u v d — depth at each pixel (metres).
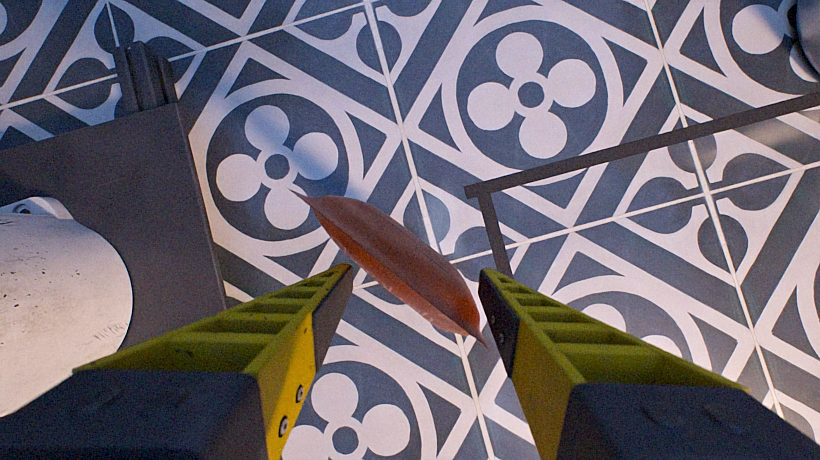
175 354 0.055
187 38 0.299
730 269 0.270
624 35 0.282
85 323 0.225
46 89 0.303
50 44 0.305
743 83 0.276
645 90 0.280
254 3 0.298
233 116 0.294
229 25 0.298
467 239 0.281
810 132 0.272
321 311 0.073
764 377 0.266
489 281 0.096
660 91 0.279
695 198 0.274
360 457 0.277
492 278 0.097
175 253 0.254
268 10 0.297
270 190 0.290
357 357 0.280
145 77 0.267
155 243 0.255
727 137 0.275
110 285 0.241
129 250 0.255
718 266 0.271
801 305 0.267
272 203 0.289
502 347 0.078
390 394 0.278
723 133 0.275
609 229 0.276
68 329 0.216
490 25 0.288
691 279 0.271
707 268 0.271
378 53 0.291
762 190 0.272
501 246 0.279
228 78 0.296
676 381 0.053
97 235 0.254
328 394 0.280
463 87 0.286
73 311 0.218
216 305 0.250
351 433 0.278
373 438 0.277
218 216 0.291
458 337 0.277
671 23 0.281
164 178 0.257
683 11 0.281
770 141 0.273
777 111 0.274
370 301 0.282
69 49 0.304
